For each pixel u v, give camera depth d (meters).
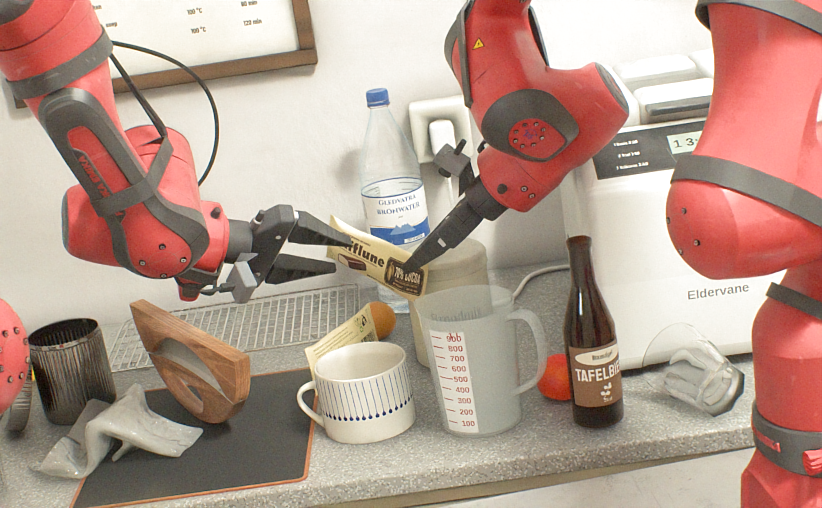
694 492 1.311
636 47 1.891
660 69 1.714
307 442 1.530
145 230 1.342
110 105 1.275
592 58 1.895
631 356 1.547
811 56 1.017
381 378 1.491
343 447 1.510
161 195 1.339
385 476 1.433
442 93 1.910
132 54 1.880
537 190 1.490
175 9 1.860
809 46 1.016
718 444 1.423
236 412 1.567
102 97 1.264
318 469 1.468
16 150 1.932
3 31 1.203
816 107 1.024
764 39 1.022
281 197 1.958
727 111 1.045
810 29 1.012
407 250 1.689
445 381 1.468
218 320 1.911
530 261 1.993
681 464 1.367
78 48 1.243
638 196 1.500
